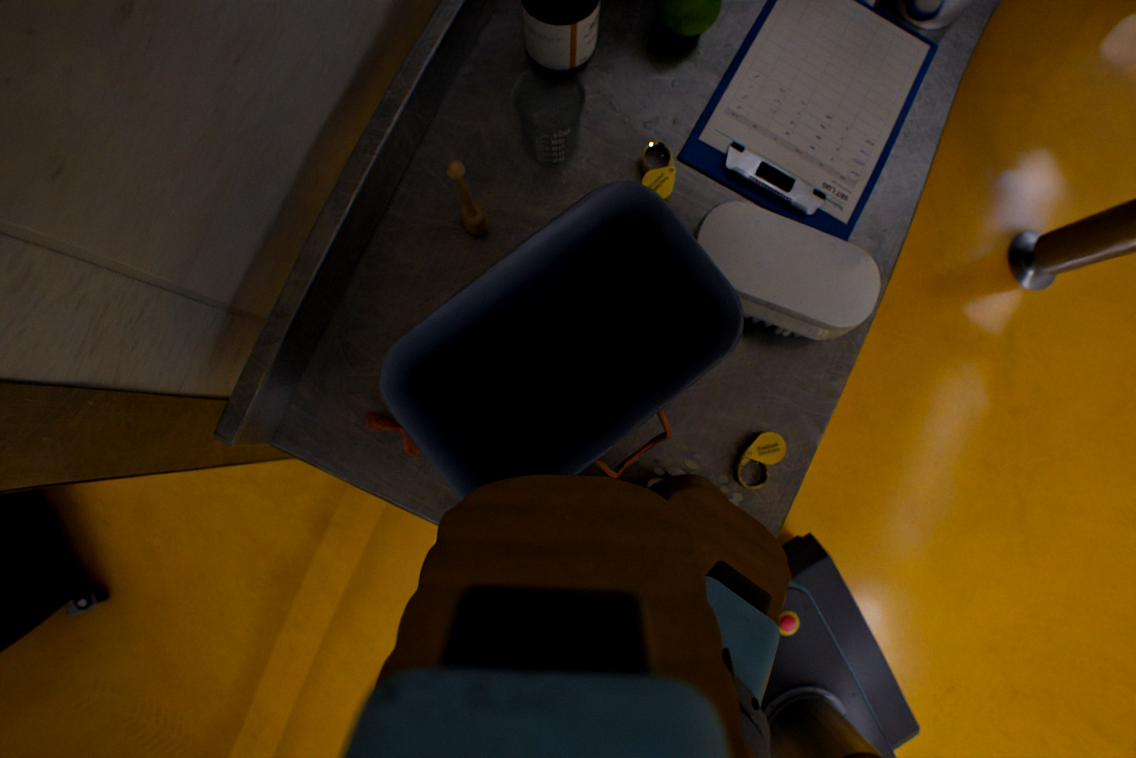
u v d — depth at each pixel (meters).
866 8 0.522
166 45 0.305
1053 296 1.445
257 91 0.390
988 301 1.439
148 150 0.324
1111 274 1.451
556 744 0.055
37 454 0.340
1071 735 1.395
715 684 0.148
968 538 1.411
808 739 0.993
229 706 1.353
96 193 0.305
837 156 0.514
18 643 1.349
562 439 0.417
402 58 0.558
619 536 0.206
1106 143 1.465
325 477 1.384
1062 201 1.457
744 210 0.438
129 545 1.364
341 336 0.502
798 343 0.510
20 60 0.261
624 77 0.517
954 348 1.431
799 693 1.141
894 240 0.516
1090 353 1.440
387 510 1.384
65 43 0.270
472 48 0.515
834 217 0.513
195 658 1.356
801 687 1.142
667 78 0.518
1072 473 1.425
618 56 0.518
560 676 0.064
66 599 1.260
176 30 0.307
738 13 0.523
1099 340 1.443
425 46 0.453
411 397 0.374
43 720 1.343
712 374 0.507
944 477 1.417
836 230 0.512
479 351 0.438
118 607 1.357
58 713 1.344
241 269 0.475
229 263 0.455
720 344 0.371
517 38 0.517
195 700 1.351
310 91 0.449
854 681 1.151
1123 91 1.471
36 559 1.247
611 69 0.517
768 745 0.187
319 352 0.501
